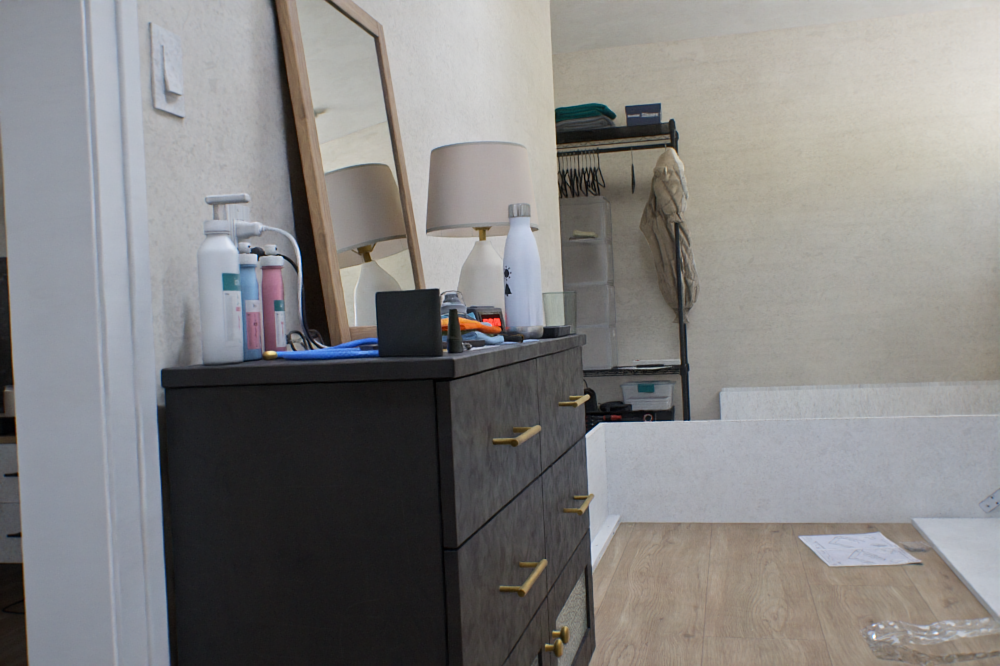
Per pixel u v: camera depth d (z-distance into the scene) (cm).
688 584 297.3
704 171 551.6
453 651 113.3
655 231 523.8
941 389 520.2
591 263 567.8
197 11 137.1
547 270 395.8
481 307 186.1
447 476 113.1
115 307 114.3
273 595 118.4
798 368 541.7
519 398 149.4
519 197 199.8
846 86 532.9
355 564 115.8
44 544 114.5
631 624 261.8
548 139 411.8
